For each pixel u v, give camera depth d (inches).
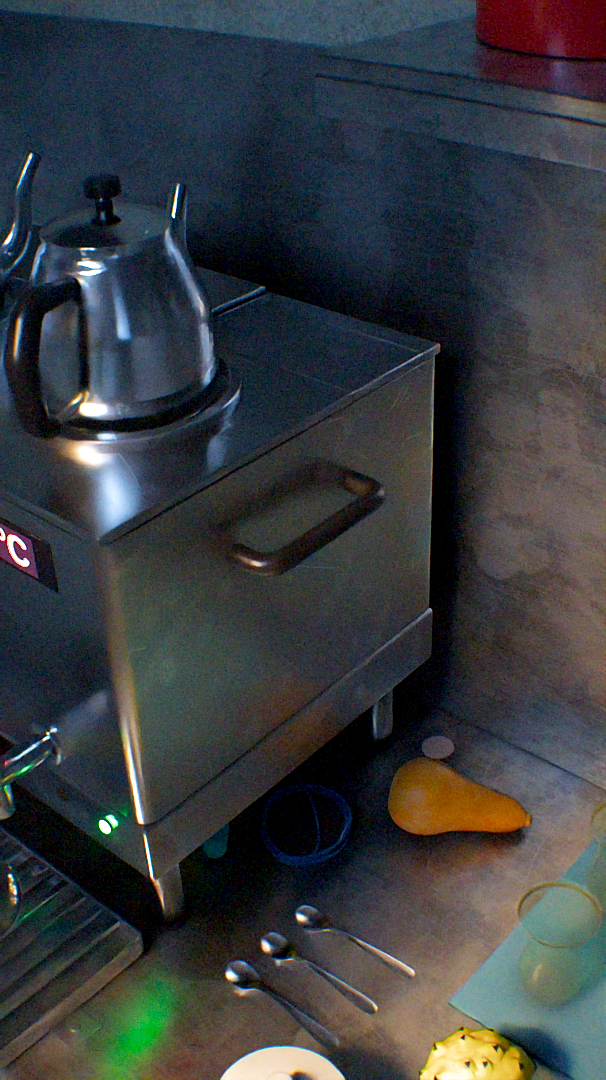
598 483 36.85
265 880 39.65
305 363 35.69
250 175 40.60
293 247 40.81
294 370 35.32
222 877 39.80
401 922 38.02
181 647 32.04
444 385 39.18
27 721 35.53
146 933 37.89
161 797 33.64
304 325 37.98
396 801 39.98
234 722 35.12
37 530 29.99
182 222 34.93
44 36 44.21
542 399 36.85
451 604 43.50
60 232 30.74
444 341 38.37
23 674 34.24
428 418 37.51
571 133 21.62
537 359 36.30
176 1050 34.23
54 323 30.88
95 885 39.60
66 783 35.68
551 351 35.83
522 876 39.40
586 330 34.69
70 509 29.35
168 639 31.51
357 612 38.23
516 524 39.79
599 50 23.47
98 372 31.04
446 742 43.98
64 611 30.92
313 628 36.61
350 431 34.56
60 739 34.55
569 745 42.69
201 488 30.49
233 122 40.01
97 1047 34.33
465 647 44.02
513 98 22.07
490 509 40.26
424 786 39.66
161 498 29.65
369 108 24.33
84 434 31.67
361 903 38.73
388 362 35.59
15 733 36.53
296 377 34.93
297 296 41.73
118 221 30.73
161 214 31.71
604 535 37.58
